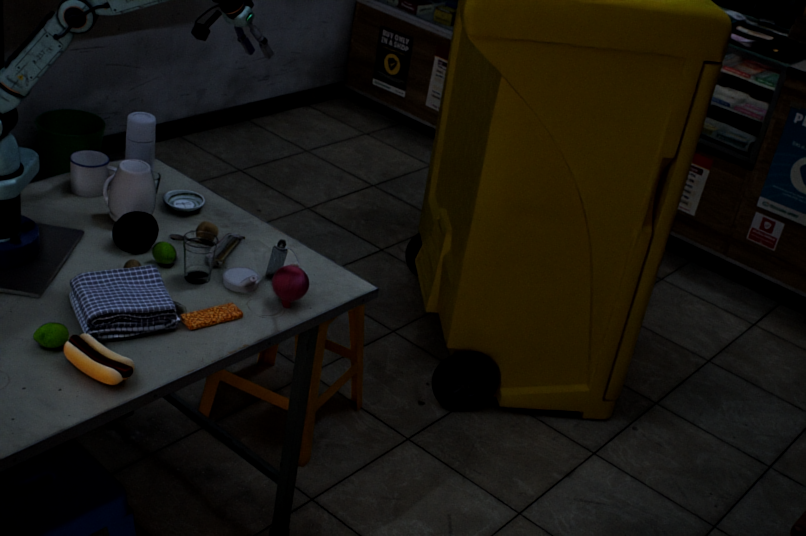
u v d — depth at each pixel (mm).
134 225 2233
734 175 4137
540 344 3159
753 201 4119
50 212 2358
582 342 3171
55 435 1730
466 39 3285
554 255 3004
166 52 4366
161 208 2460
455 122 3357
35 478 2056
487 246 2967
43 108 4021
